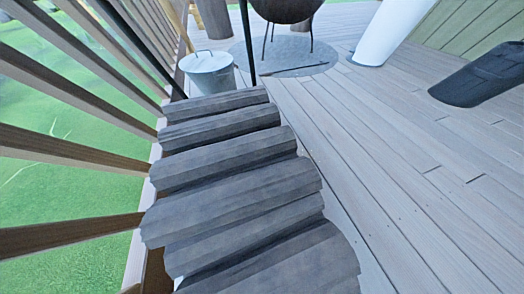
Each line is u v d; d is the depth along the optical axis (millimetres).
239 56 1102
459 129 602
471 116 655
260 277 168
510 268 322
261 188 186
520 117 650
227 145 234
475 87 613
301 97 754
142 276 203
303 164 211
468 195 426
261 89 343
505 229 370
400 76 901
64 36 212
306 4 730
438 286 304
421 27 1247
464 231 368
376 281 309
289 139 247
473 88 619
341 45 1269
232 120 276
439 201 415
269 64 1008
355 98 748
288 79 878
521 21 840
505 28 893
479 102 654
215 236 189
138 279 201
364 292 299
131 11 469
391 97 753
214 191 187
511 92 782
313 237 199
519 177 463
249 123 284
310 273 167
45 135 156
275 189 186
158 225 162
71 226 152
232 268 185
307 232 209
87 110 224
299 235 207
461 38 1064
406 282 308
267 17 841
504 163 498
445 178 461
